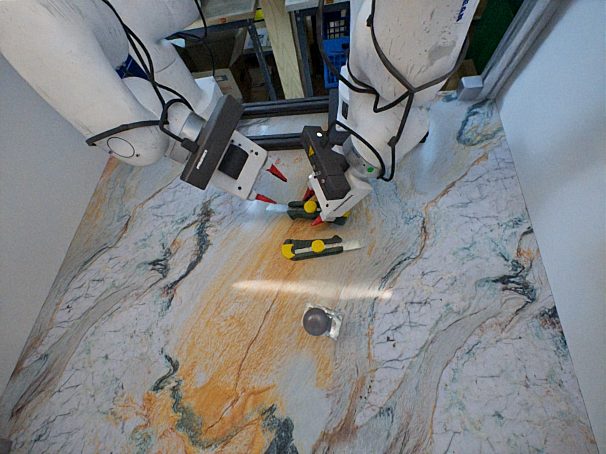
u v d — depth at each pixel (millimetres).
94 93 215
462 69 1376
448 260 429
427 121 284
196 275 508
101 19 220
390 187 503
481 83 516
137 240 571
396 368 383
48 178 557
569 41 358
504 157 482
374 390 377
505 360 362
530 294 387
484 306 393
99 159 672
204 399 417
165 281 516
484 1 1651
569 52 358
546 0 370
